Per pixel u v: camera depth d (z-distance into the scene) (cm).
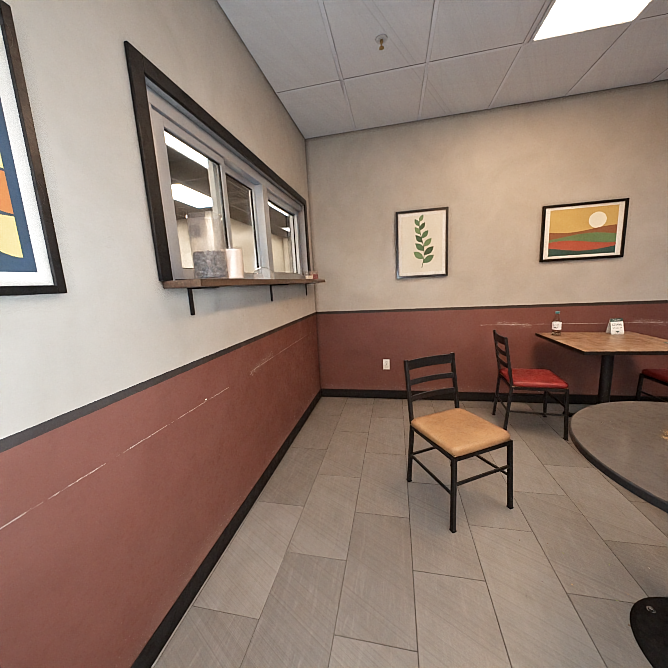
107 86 93.2
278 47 185.1
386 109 258.6
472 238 286.9
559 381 230.9
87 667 84.0
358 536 154.3
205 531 136.2
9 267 67.7
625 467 85.4
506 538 148.5
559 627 110.2
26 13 72.8
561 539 146.3
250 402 180.2
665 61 216.9
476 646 105.9
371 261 310.2
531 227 275.2
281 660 105.0
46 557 74.8
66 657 78.8
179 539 120.1
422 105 255.2
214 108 149.2
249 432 178.3
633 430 104.5
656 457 89.1
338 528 160.1
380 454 226.1
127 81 100.3
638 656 100.8
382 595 124.8
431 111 265.5
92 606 85.7
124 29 99.5
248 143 183.8
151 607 106.0
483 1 161.5
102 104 91.5
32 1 74.0
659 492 75.3
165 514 113.1
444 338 308.3
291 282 206.1
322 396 347.7
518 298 287.6
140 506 102.2
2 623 66.3
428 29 177.7
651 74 230.7
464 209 284.0
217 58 152.6
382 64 204.5
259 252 215.1
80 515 83.0
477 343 302.4
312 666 102.8
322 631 113.0
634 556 135.7
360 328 324.8
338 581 131.6
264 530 161.4
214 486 143.5
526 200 272.3
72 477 81.1
